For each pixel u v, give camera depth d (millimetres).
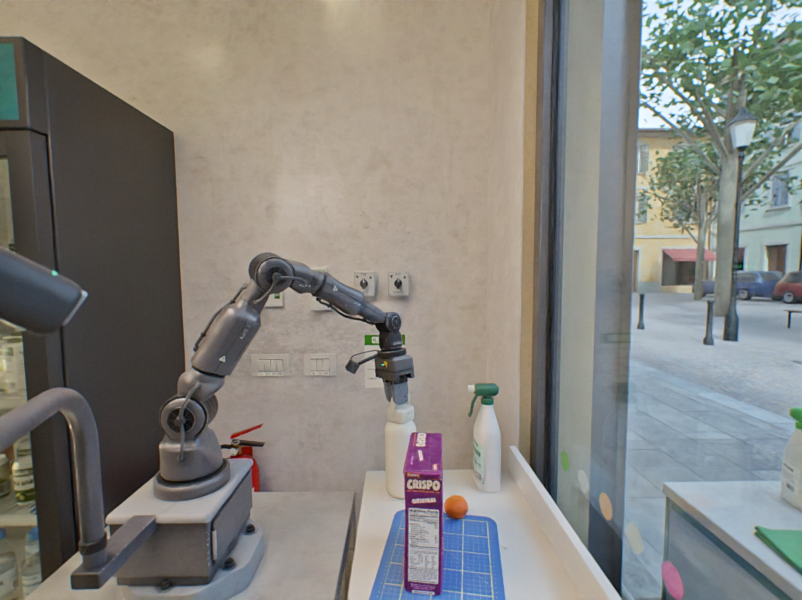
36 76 864
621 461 1144
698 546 938
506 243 1204
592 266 1081
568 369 1103
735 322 8211
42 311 286
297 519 934
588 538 1143
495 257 1338
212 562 681
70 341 951
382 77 1406
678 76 11874
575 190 1064
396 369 898
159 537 666
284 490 1521
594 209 1069
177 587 676
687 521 974
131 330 1171
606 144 1099
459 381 1497
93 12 1376
